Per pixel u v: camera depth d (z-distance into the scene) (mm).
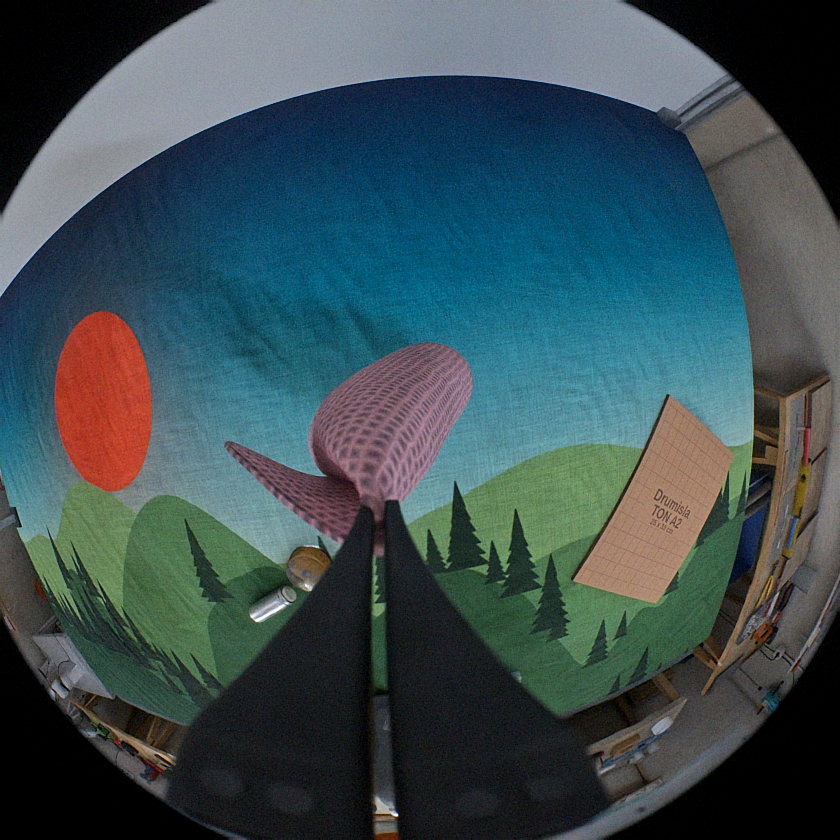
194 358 427
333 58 301
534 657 523
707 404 478
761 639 684
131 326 412
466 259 431
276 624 487
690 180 422
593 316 449
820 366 672
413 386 197
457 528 477
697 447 479
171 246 401
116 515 449
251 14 146
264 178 397
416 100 390
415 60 336
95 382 417
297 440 450
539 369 454
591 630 524
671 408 465
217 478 451
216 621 483
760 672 765
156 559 463
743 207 862
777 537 670
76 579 462
